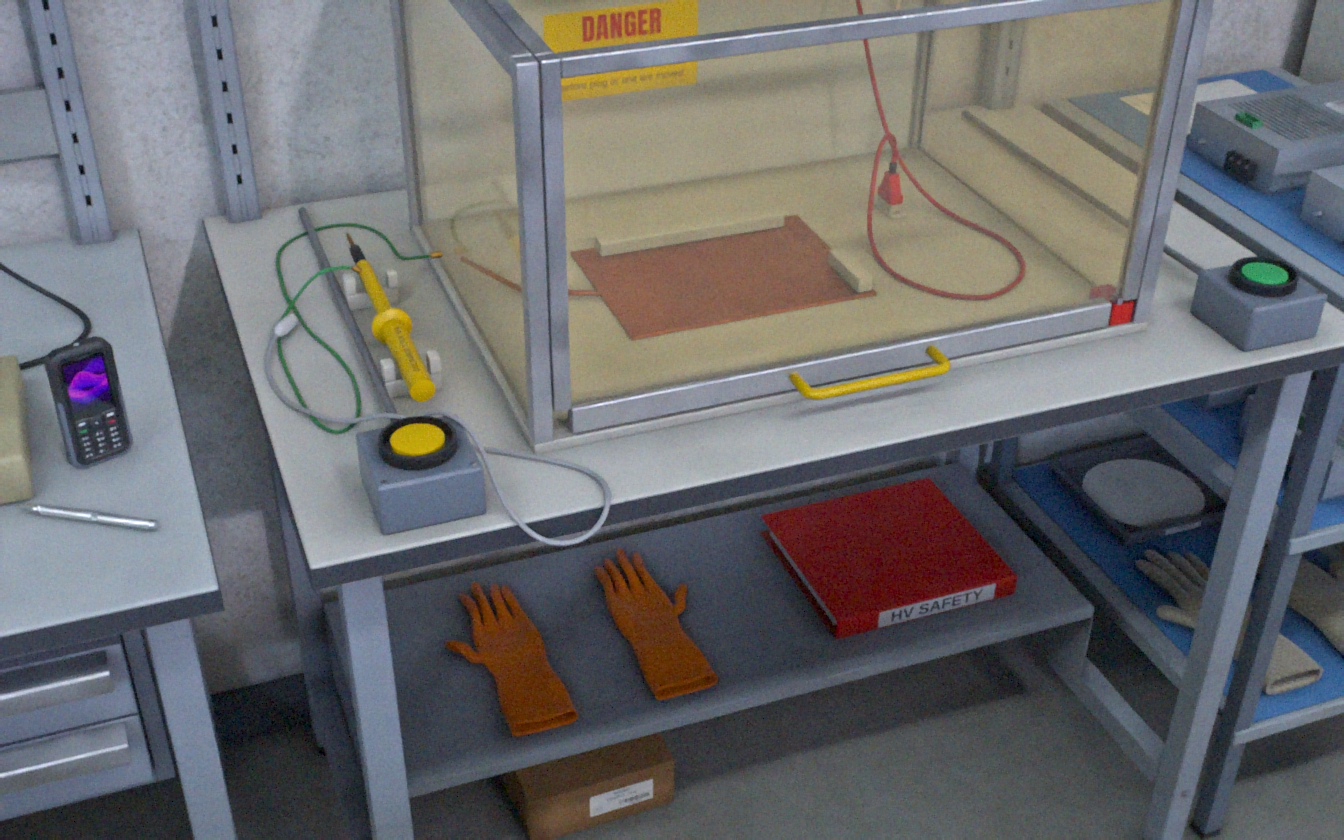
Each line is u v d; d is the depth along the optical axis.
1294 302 1.707
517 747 2.048
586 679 2.157
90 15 1.826
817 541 2.363
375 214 1.995
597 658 2.193
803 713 2.534
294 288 1.829
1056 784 2.409
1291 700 2.246
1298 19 2.481
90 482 1.502
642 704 2.117
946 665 2.632
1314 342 1.743
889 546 2.354
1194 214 2.056
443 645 2.213
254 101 1.950
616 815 2.337
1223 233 2.009
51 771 1.443
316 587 1.410
